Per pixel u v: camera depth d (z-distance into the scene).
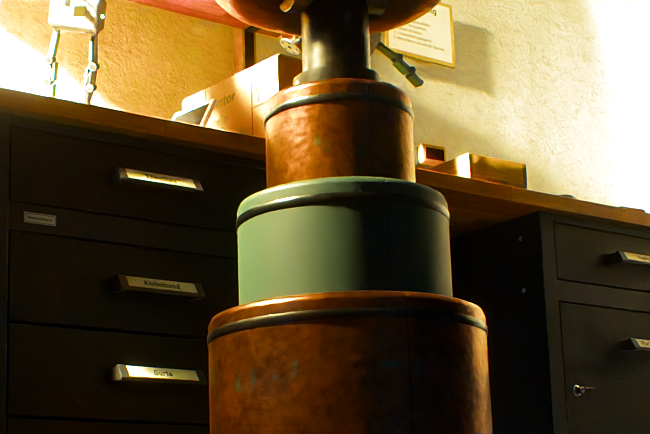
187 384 2.171
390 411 1.700
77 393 2.057
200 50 3.114
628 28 3.915
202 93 2.597
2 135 2.059
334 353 1.711
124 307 2.133
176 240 2.211
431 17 3.521
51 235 2.087
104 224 2.137
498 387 2.777
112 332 2.112
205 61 3.116
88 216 2.123
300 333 1.727
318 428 1.697
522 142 3.696
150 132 2.188
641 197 3.871
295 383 1.717
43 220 2.075
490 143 3.624
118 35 2.983
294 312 1.732
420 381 1.722
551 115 3.789
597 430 2.722
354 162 1.850
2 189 2.043
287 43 2.778
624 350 2.797
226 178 2.294
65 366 2.054
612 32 3.956
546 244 2.729
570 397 2.693
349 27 1.951
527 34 3.791
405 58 3.494
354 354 1.710
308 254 1.789
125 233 2.157
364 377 1.704
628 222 2.854
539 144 3.735
